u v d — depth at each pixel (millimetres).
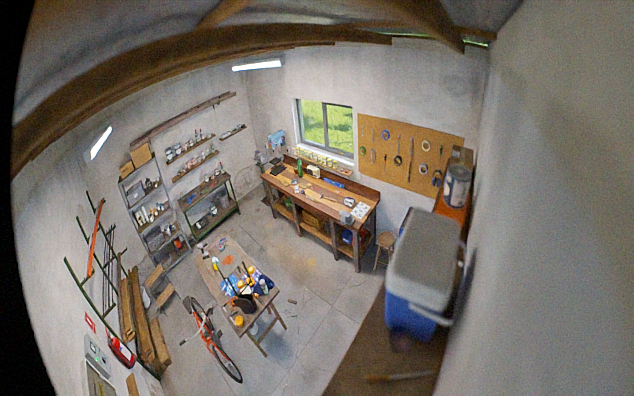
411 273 706
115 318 900
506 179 523
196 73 3070
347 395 627
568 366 81
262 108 4191
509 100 616
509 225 406
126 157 1929
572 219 150
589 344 67
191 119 3184
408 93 2496
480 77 1982
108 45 261
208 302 2495
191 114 2876
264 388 1761
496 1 567
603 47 95
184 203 3041
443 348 760
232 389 1624
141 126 2166
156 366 1263
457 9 826
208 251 2362
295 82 3404
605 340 52
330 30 1383
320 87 3163
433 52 2159
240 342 2156
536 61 330
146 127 2271
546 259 193
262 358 2061
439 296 638
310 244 3722
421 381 660
